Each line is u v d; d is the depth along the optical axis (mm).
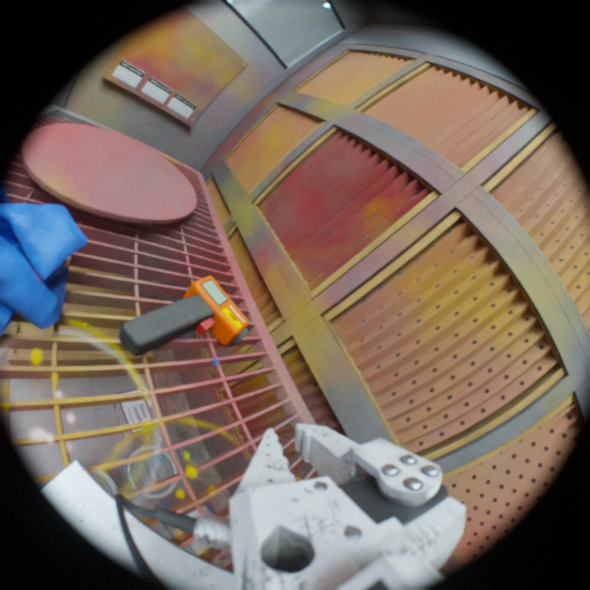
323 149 635
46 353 308
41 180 107
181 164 578
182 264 318
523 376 274
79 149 175
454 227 403
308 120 686
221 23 390
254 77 749
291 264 641
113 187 216
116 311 587
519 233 280
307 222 652
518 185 289
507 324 308
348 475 62
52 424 273
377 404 460
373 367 495
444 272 418
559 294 215
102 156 219
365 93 521
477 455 278
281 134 771
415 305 442
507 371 302
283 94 789
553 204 218
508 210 308
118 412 436
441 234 417
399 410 429
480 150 337
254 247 728
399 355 453
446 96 369
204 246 419
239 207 813
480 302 351
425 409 401
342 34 574
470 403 336
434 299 424
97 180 192
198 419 854
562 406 177
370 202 520
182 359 960
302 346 579
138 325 164
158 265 289
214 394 787
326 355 536
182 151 978
